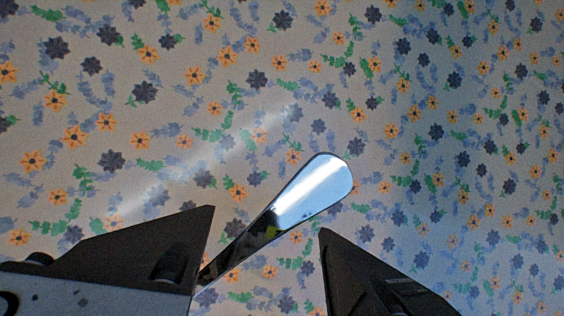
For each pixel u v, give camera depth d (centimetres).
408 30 31.1
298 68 28.1
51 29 23.2
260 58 27.2
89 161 23.7
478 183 33.1
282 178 27.6
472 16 33.2
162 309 5.8
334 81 29.0
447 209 32.0
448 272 31.9
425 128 31.5
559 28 36.4
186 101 25.6
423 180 31.3
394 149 30.5
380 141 30.1
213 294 25.9
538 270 35.0
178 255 8.2
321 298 28.3
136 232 8.6
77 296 5.5
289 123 27.8
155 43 25.0
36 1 23.0
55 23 23.3
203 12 26.0
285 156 27.7
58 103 23.2
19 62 22.6
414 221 31.0
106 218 23.9
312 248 28.2
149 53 24.9
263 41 27.3
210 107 26.1
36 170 22.8
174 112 25.3
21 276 5.5
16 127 22.5
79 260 6.6
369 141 29.8
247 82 26.9
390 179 30.3
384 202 30.1
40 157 22.9
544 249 35.3
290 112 27.8
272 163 27.3
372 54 30.0
